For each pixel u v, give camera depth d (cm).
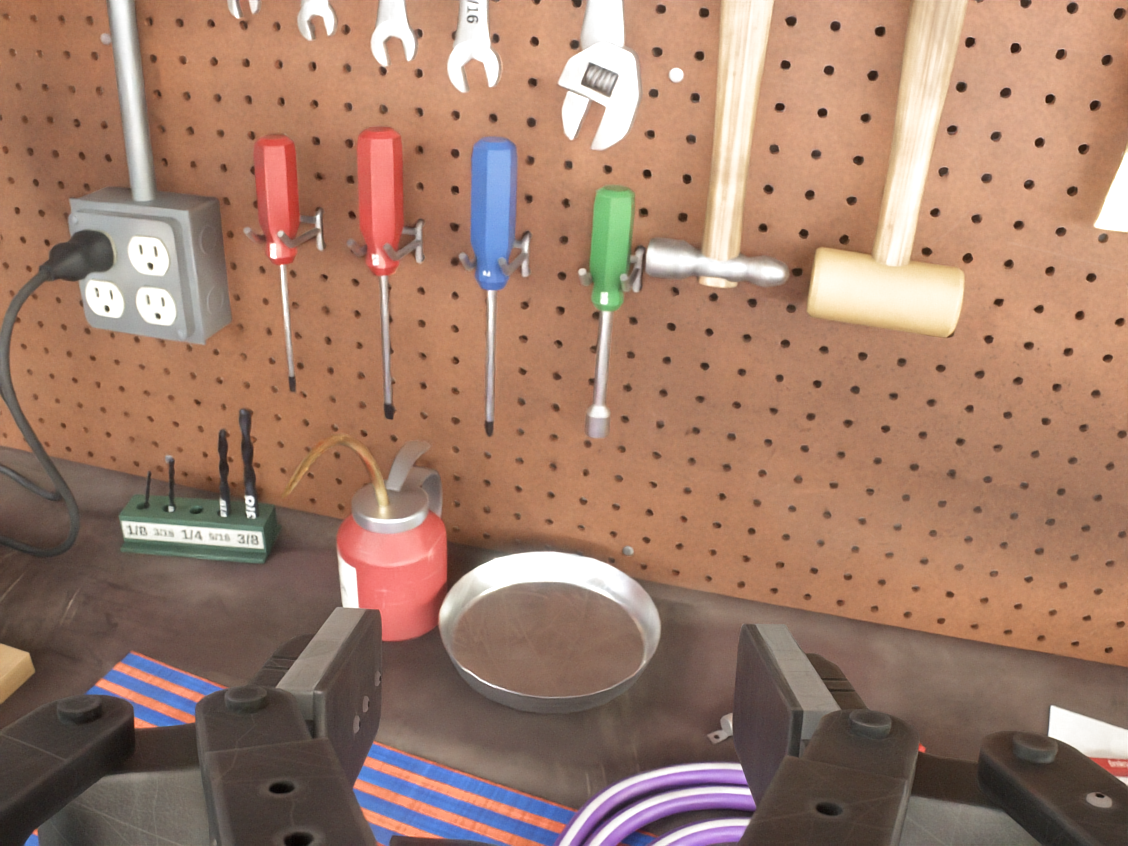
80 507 77.6
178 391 76.4
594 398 62.5
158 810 10.2
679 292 61.8
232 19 60.2
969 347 58.1
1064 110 50.2
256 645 64.4
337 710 12.4
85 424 81.1
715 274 55.4
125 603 67.4
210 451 78.6
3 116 68.3
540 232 62.0
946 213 54.7
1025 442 60.0
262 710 10.9
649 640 64.2
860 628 69.1
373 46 54.6
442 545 64.8
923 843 10.3
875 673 64.9
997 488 62.0
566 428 68.5
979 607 66.7
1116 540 61.4
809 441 64.1
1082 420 58.3
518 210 61.7
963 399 59.8
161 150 66.3
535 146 59.3
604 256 56.8
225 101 63.2
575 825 50.9
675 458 67.4
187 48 62.0
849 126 53.9
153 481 81.8
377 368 70.3
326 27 54.8
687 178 63.8
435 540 64.3
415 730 58.6
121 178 68.2
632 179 58.8
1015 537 63.3
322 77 60.7
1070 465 59.9
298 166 64.2
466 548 75.8
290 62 60.7
